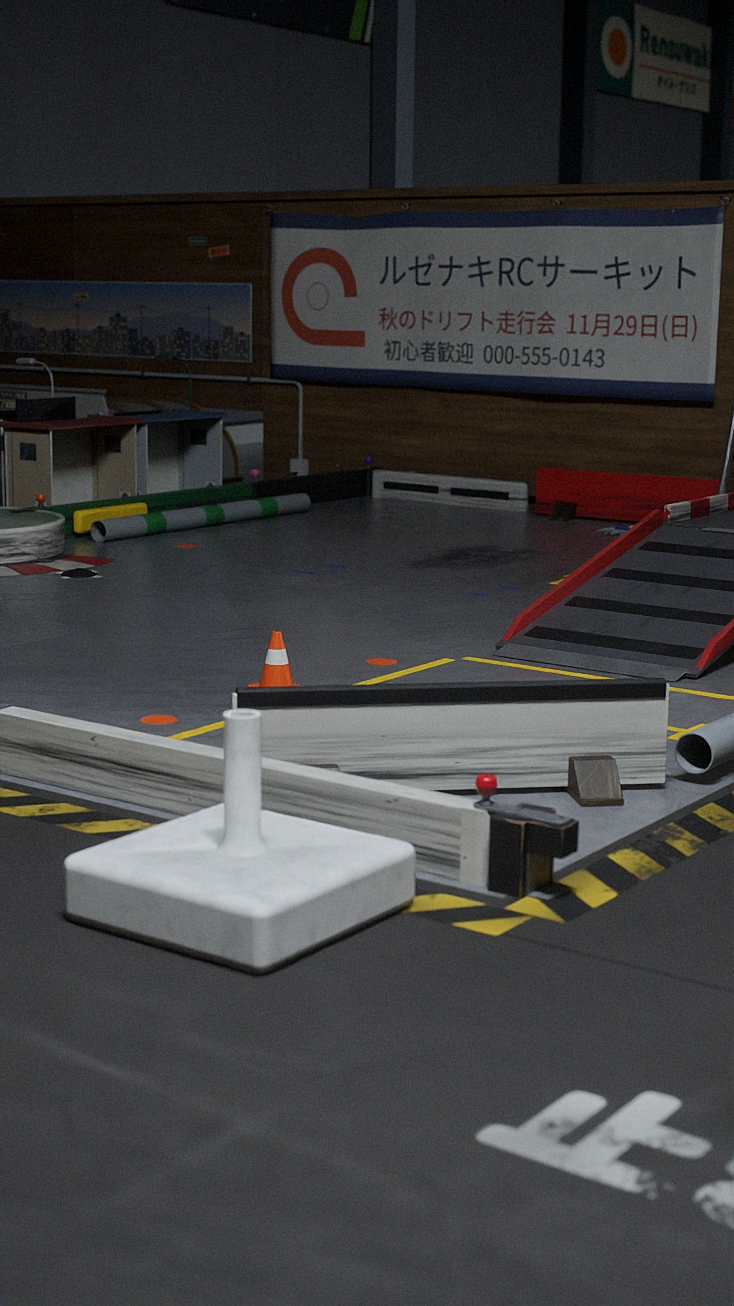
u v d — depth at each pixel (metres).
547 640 3.438
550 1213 1.346
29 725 2.486
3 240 6.945
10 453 4.990
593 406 5.583
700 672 3.228
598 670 3.280
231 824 1.945
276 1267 1.266
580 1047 1.643
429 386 5.893
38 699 2.992
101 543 4.818
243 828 1.943
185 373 6.517
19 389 5.948
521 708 2.444
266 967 1.798
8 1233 1.306
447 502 5.818
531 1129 1.480
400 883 1.978
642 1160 1.431
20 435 4.956
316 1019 1.698
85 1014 1.701
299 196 6.083
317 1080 1.567
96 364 6.762
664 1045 1.651
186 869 1.892
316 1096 1.536
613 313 5.466
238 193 6.230
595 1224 1.331
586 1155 1.437
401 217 5.852
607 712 2.466
